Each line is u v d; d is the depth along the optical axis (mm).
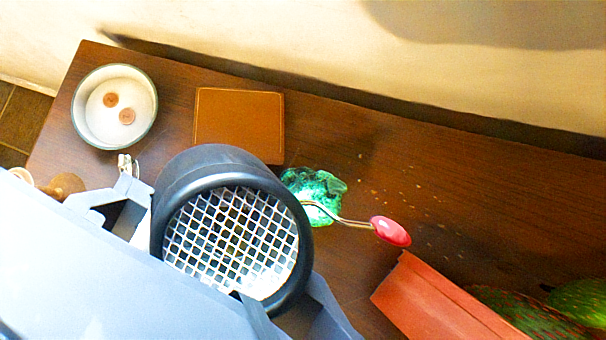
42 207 88
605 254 347
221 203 117
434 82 375
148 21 504
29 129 1419
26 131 1419
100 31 612
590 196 359
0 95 1527
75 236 83
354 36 351
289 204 102
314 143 412
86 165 479
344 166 392
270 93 436
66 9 576
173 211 106
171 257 129
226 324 74
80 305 66
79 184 466
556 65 317
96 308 66
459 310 301
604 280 321
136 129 474
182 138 459
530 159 369
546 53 306
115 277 76
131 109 485
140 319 67
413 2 278
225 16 416
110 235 89
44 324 59
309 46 405
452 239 352
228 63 538
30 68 1159
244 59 504
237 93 447
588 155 438
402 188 369
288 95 445
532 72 329
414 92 406
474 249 349
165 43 555
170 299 75
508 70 332
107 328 63
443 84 374
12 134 1431
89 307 66
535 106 374
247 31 429
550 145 438
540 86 345
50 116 525
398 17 299
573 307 311
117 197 119
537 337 299
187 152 137
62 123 515
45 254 75
